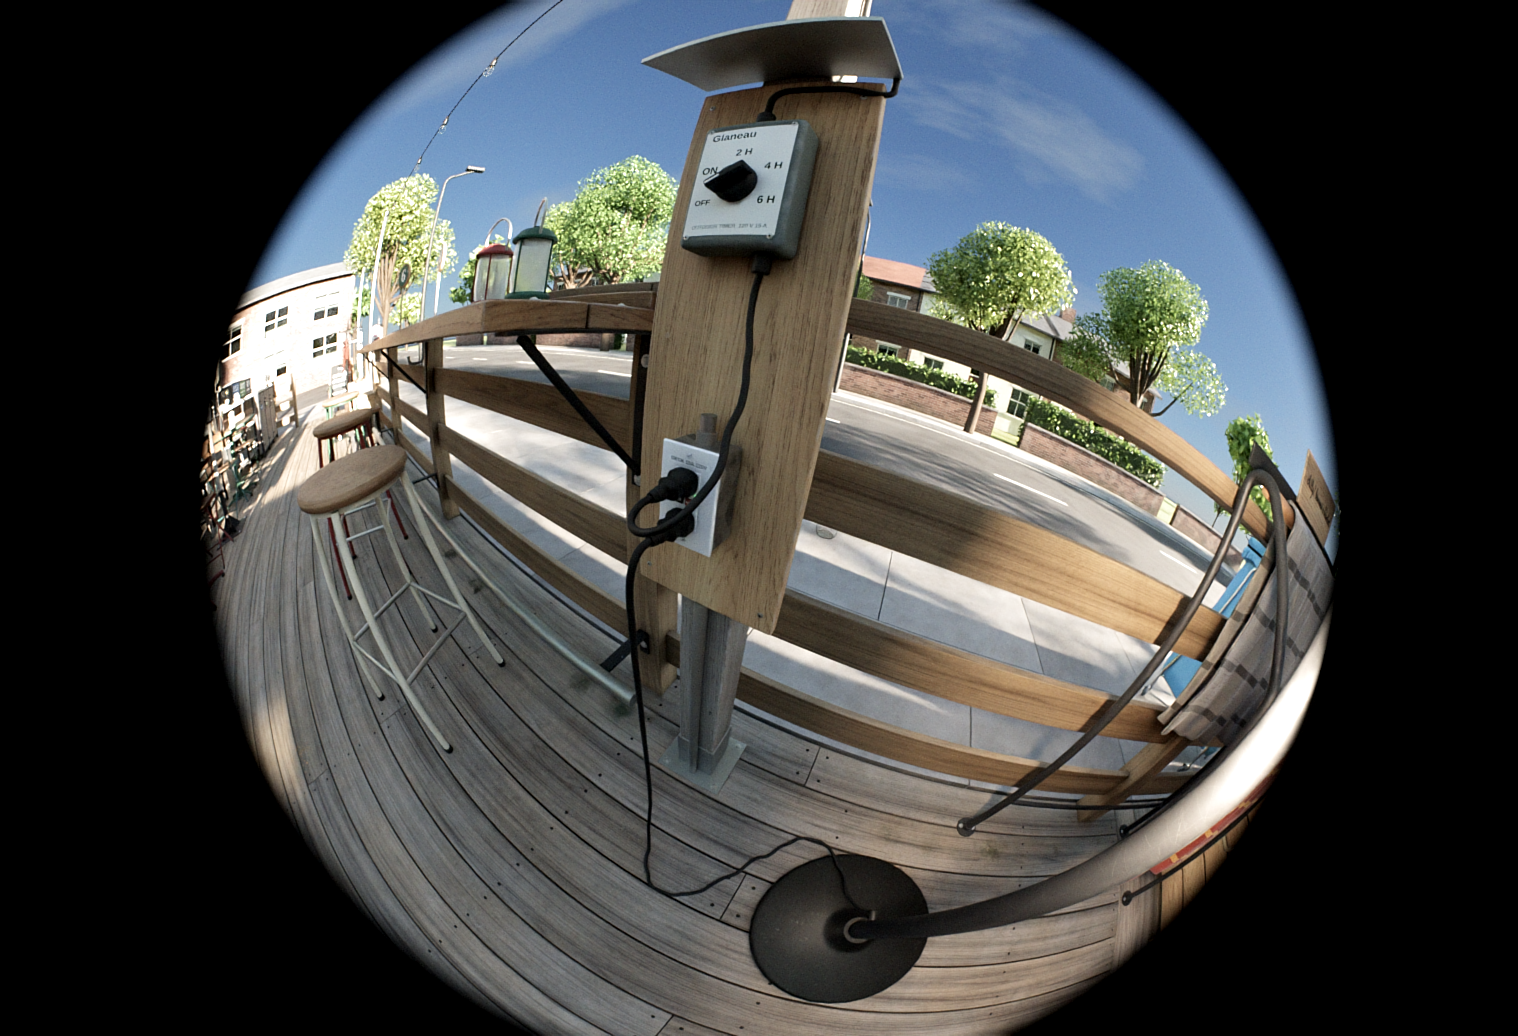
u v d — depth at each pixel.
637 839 0.552
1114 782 0.477
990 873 0.476
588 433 0.733
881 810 0.708
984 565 0.498
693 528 0.368
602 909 0.359
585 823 0.545
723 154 0.217
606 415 0.693
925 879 0.503
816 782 0.783
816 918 0.403
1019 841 0.546
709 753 0.694
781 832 0.639
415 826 0.290
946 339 0.370
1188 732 0.233
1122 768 0.499
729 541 0.424
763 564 0.416
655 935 0.336
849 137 0.205
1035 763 0.582
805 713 0.778
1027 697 0.533
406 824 0.275
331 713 0.335
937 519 0.507
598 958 0.236
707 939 0.353
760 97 0.204
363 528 1.076
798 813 0.693
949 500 0.490
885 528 0.546
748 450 0.372
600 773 0.682
